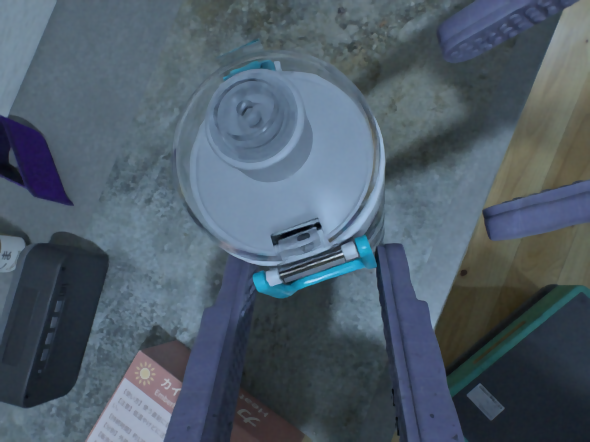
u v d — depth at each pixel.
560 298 0.887
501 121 0.344
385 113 0.364
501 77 0.348
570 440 0.851
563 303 0.883
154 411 0.315
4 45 0.428
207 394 0.132
